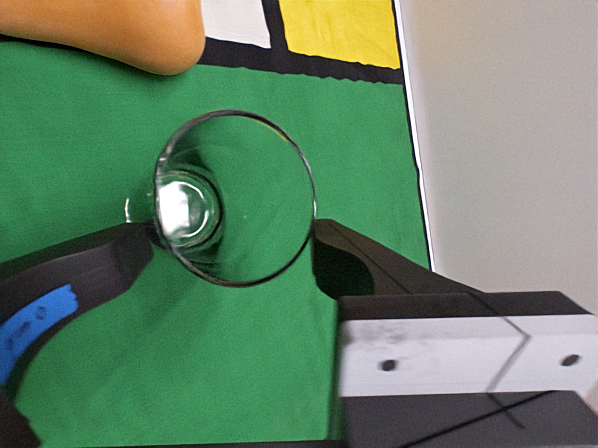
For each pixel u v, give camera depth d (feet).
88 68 0.535
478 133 1.180
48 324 0.264
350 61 1.052
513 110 1.069
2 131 0.465
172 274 0.637
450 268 1.433
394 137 1.246
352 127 1.057
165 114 0.630
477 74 1.129
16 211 0.475
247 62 0.767
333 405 0.173
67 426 0.516
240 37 0.753
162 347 0.622
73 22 0.435
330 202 0.976
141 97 0.599
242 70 0.757
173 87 0.639
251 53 0.775
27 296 0.245
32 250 0.488
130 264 0.329
